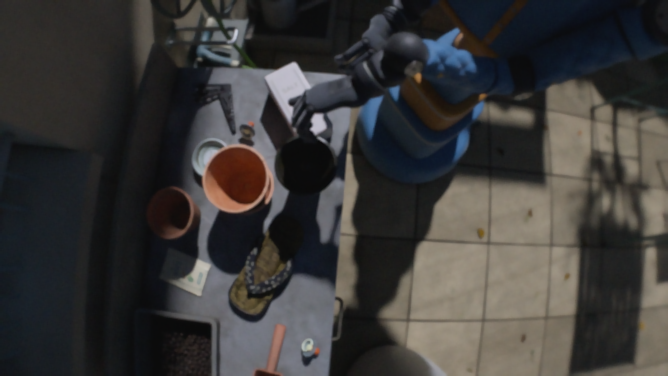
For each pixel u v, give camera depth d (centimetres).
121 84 69.3
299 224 75.0
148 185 74.1
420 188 165.6
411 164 148.6
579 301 158.3
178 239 74.9
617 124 179.4
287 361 71.1
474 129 172.6
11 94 38.3
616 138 177.4
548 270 160.9
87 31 53.7
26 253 51.3
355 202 163.0
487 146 171.3
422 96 110.5
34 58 41.8
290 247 74.2
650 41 38.1
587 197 169.1
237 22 111.6
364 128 153.2
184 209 75.5
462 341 152.8
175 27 88.9
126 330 64.3
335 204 78.0
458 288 157.6
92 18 54.2
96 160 58.1
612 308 158.1
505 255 161.4
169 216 73.3
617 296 159.5
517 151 171.7
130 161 65.3
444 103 107.3
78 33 51.3
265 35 165.0
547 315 156.5
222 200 68.4
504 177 168.6
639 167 175.0
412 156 147.2
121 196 63.2
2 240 50.8
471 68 53.2
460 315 155.2
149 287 72.4
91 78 58.0
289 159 69.2
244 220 76.5
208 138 79.5
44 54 43.8
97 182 59.0
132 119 66.3
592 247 164.2
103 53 60.4
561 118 177.0
